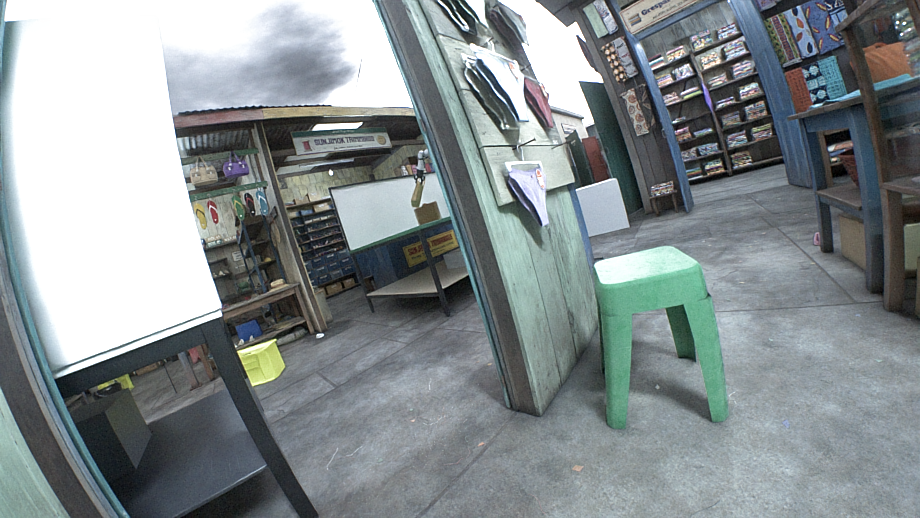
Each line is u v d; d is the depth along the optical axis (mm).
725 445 428
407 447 893
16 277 266
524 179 813
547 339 884
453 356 1492
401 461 831
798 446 317
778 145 2840
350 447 973
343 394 1434
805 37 1286
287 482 629
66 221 420
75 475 245
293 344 2827
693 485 395
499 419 886
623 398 628
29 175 372
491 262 809
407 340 1965
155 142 554
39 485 180
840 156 567
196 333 578
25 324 267
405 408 1143
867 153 406
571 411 787
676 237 1910
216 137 2938
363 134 3807
